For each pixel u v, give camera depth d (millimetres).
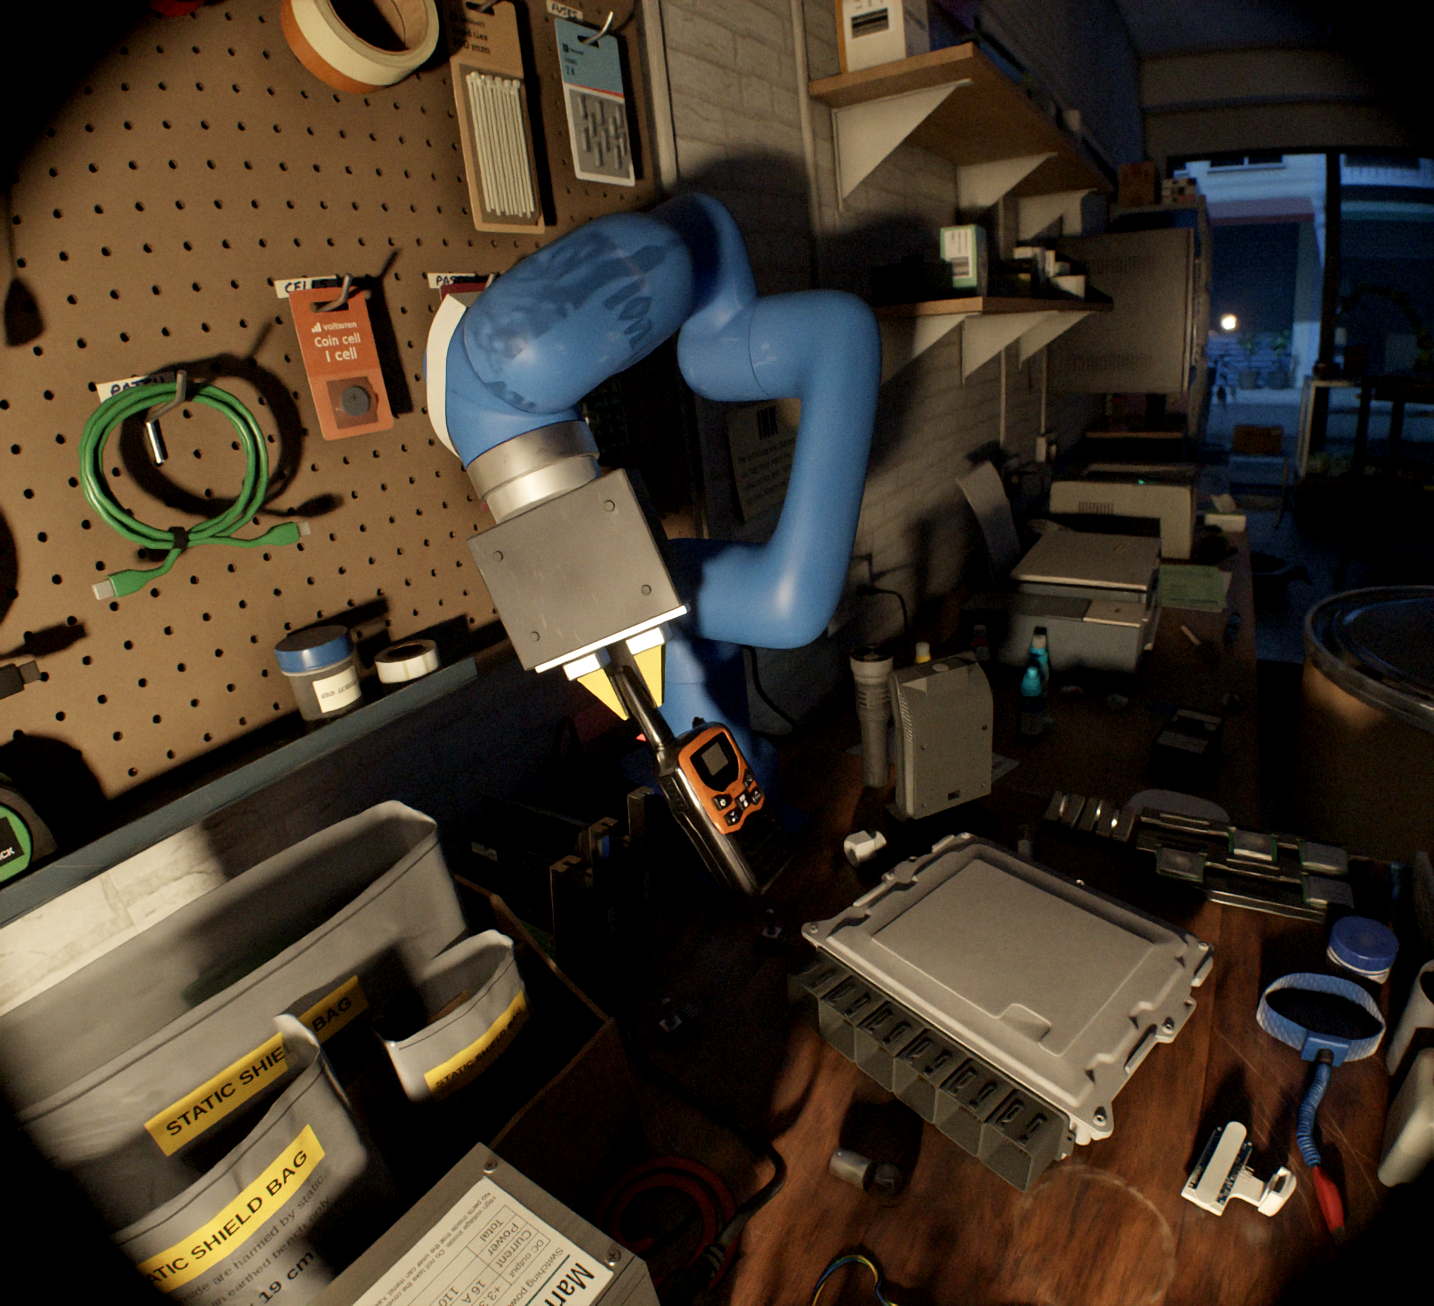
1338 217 4253
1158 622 1461
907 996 459
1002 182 1534
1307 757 1051
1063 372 2468
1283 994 457
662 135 778
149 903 458
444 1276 227
